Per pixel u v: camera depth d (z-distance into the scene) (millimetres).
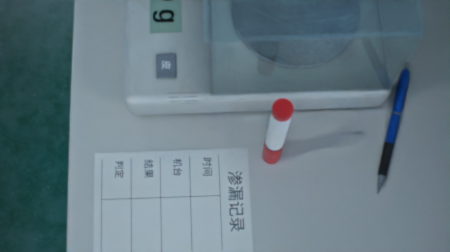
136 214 653
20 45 1588
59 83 1558
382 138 678
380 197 659
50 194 1476
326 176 666
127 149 674
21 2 1623
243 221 651
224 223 650
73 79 697
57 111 1536
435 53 707
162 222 650
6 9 1618
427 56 706
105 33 713
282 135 584
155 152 672
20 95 1548
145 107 649
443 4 726
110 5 724
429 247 644
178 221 651
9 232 1450
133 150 673
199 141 676
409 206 656
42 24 1605
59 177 1488
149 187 661
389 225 651
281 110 543
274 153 630
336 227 650
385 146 667
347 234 648
